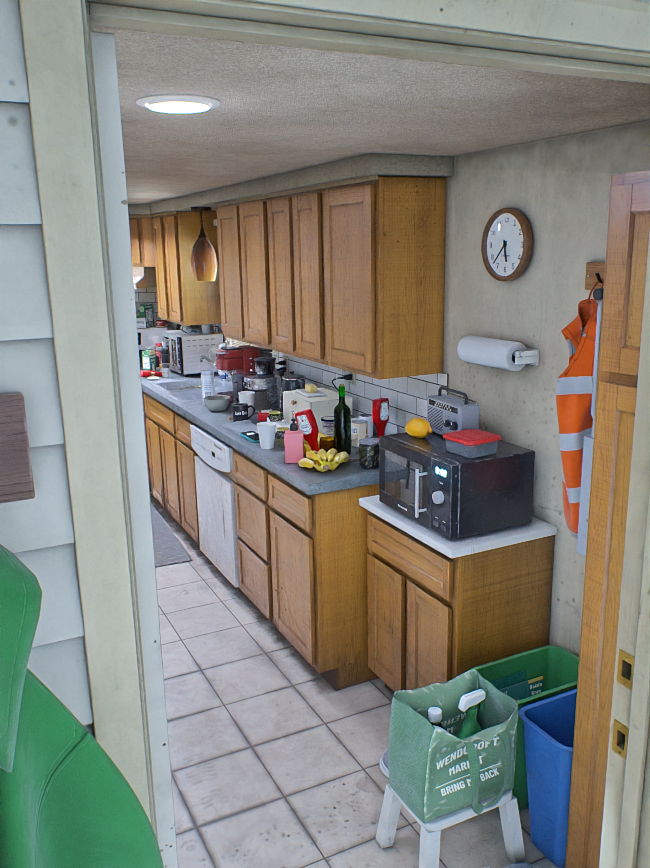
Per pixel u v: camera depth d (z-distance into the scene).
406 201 2.949
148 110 1.859
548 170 2.518
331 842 2.420
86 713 0.813
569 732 2.435
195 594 4.178
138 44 1.263
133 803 0.758
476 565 2.569
